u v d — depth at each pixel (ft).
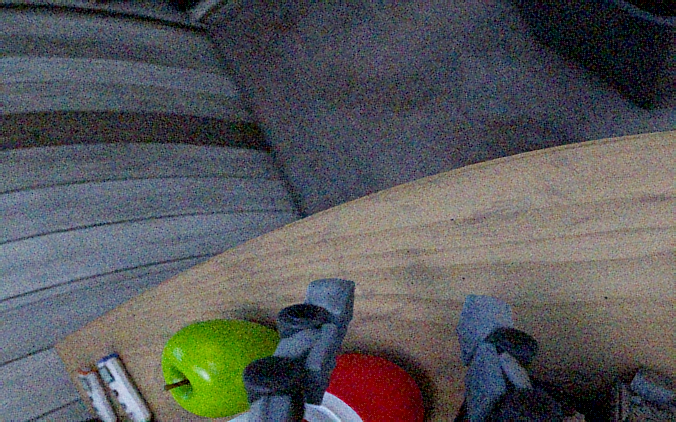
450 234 0.475
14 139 1.682
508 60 1.353
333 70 2.177
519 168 0.346
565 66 1.144
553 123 1.580
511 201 0.386
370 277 0.609
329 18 1.700
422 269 0.540
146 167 2.399
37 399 2.171
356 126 2.531
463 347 0.340
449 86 1.801
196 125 2.597
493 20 1.094
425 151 2.368
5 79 1.412
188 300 0.973
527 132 1.759
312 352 0.285
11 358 2.036
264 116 2.937
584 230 0.346
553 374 0.492
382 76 2.014
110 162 2.201
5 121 1.581
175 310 1.038
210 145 2.751
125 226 2.399
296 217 3.513
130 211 2.399
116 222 2.360
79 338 1.685
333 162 2.932
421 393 0.680
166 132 2.430
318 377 0.283
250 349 0.703
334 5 1.547
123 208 2.359
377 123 2.404
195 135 2.615
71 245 2.171
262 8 1.830
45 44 1.433
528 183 0.353
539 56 1.187
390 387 0.565
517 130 1.793
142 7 1.614
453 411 0.654
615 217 0.307
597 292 0.383
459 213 0.444
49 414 2.230
